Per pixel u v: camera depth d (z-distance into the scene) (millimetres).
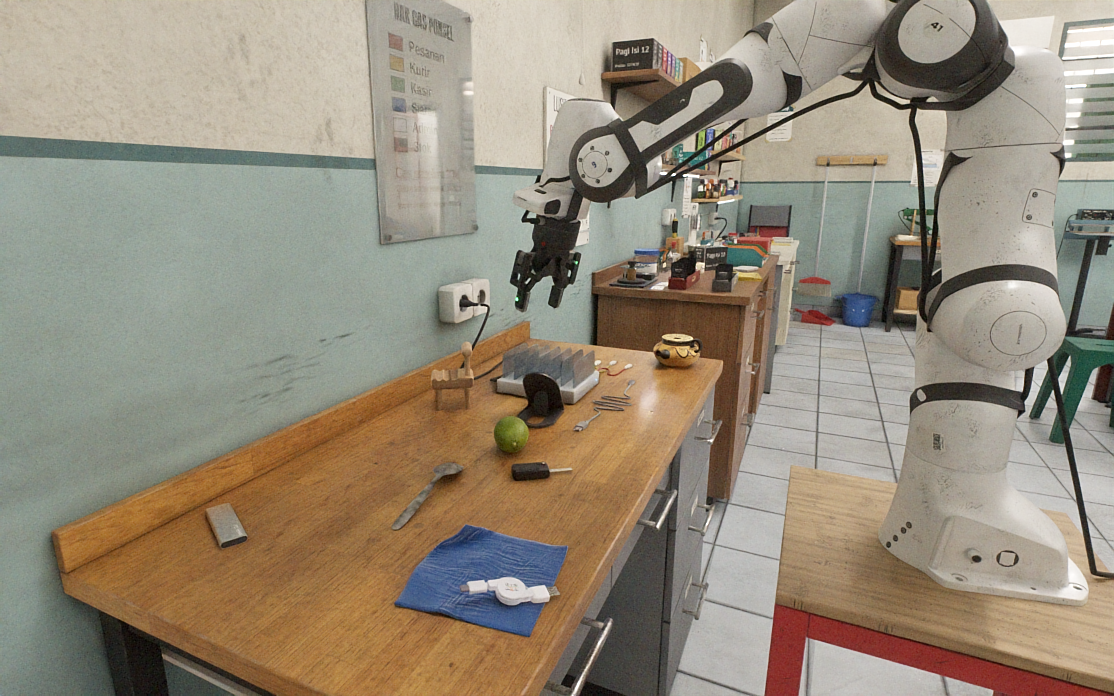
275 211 896
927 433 767
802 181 5417
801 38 726
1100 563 793
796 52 732
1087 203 4614
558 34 1720
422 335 1269
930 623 684
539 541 732
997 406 727
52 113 627
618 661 1325
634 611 1279
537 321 1794
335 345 1038
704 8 3449
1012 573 744
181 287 775
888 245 5239
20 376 626
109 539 710
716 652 1553
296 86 907
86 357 681
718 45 3955
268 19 851
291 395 960
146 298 736
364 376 1115
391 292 1161
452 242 1335
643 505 852
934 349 786
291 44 891
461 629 587
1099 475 2501
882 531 845
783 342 4284
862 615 699
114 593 640
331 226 1001
